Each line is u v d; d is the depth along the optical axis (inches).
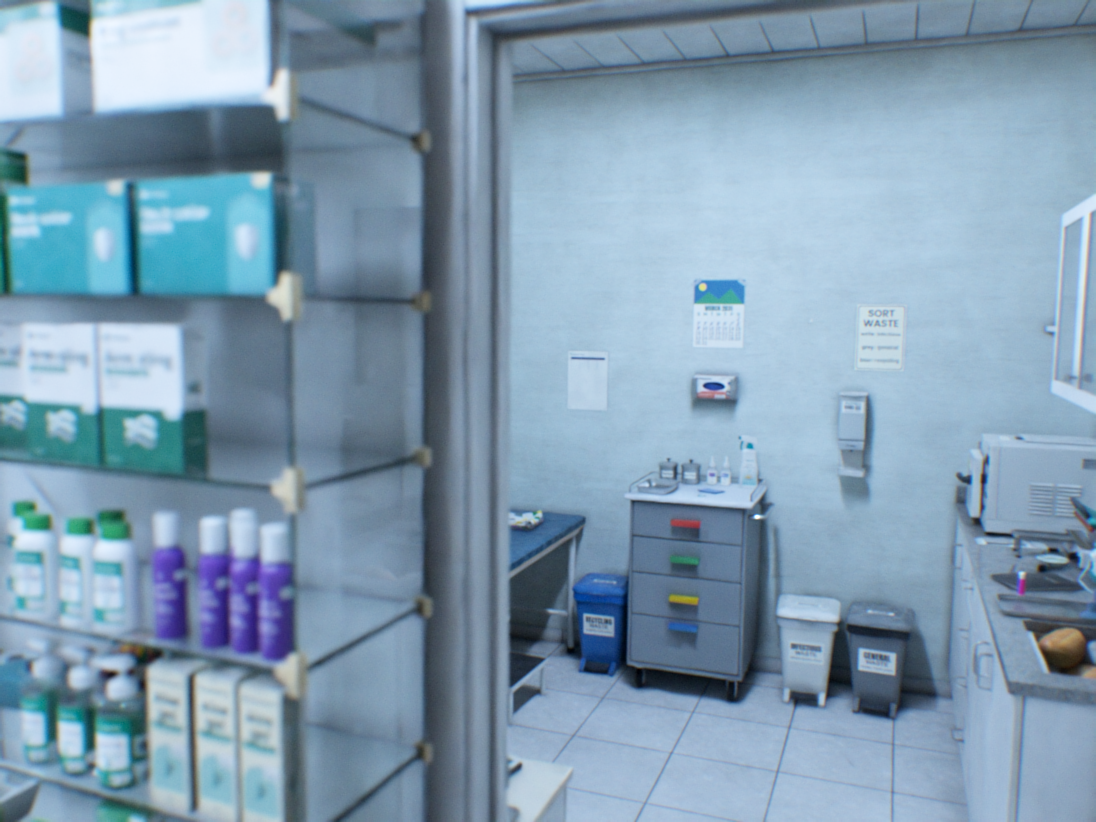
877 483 167.04
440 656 50.92
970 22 148.18
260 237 38.30
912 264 161.67
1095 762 80.49
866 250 164.10
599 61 172.79
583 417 185.65
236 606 40.63
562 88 180.96
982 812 102.95
